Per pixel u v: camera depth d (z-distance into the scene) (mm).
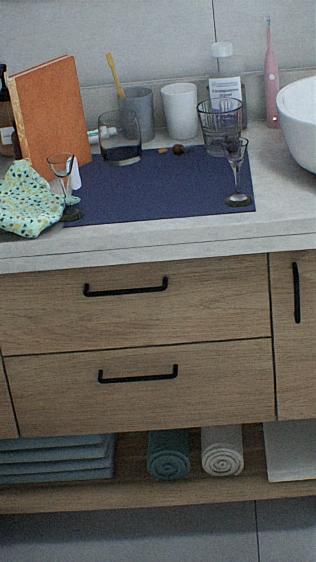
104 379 1810
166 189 1806
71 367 1840
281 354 1814
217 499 2028
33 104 1825
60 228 1717
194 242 1683
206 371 1836
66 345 1816
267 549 2079
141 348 1815
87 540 2162
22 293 1766
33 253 1699
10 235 1714
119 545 2138
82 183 1871
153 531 2167
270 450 2096
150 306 1771
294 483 2028
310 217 1653
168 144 2005
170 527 2173
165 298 1763
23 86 1799
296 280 1696
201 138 2015
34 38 2023
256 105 2059
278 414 1880
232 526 2154
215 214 1697
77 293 1763
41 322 1794
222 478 2068
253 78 2031
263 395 1859
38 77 1816
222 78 1962
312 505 2183
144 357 1824
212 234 1672
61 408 1886
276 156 1894
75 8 1990
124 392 1864
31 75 1804
